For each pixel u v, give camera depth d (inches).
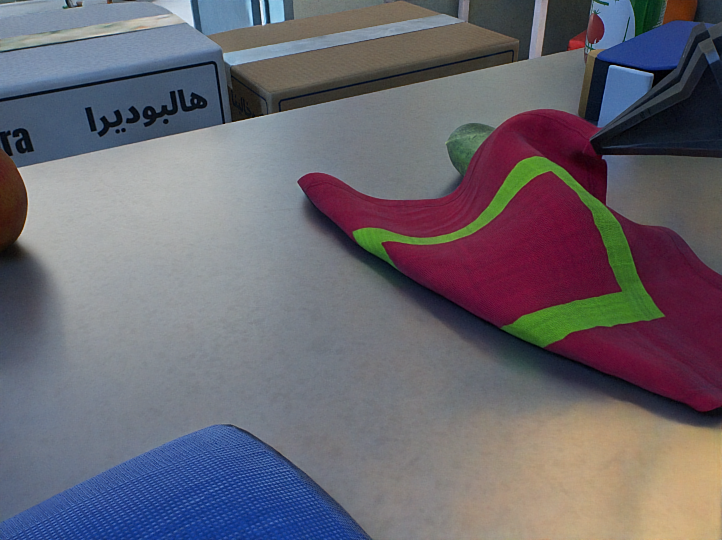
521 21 113.75
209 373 12.69
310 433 11.40
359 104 24.13
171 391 12.32
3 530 8.02
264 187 18.95
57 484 10.65
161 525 7.65
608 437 11.17
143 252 16.28
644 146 15.09
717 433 11.18
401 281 15.01
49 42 26.04
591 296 13.18
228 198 18.46
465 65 30.84
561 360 12.74
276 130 22.34
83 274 15.55
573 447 11.01
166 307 14.43
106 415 11.86
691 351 12.65
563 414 11.61
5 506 10.34
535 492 10.31
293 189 18.81
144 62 24.03
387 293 14.65
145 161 20.58
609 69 20.61
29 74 23.05
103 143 24.57
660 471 10.57
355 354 13.03
